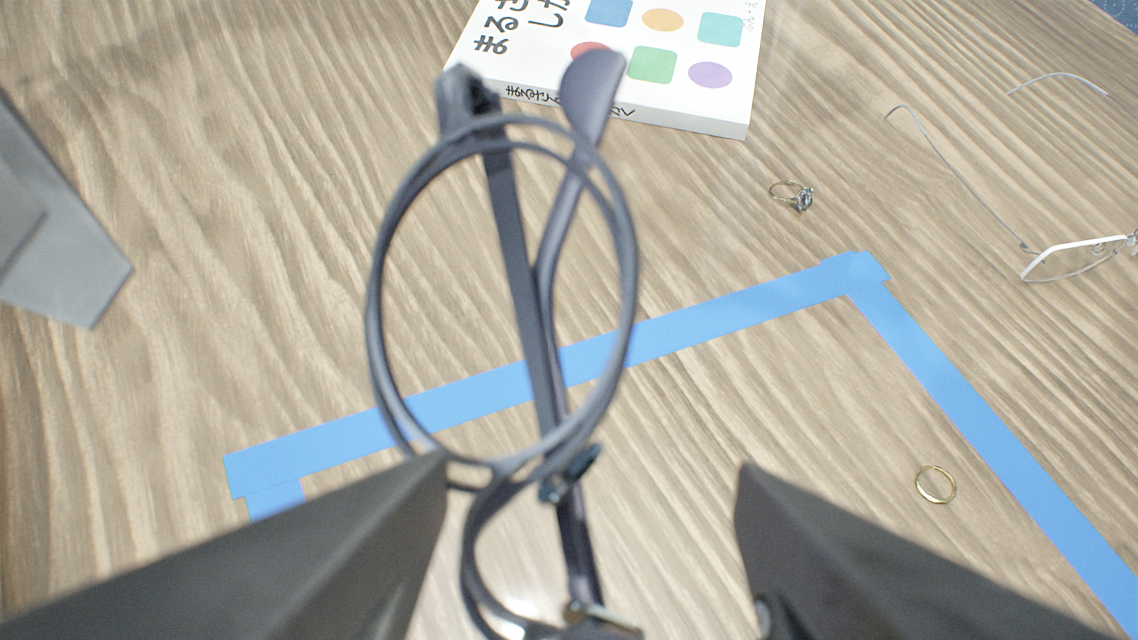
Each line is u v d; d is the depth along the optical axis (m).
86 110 0.518
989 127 0.563
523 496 0.377
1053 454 0.408
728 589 0.357
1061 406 0.425
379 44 0.578
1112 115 0.580
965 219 0.506
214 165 0.495
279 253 0.456
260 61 0.558
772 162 0.527
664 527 0.372
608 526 0.371
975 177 0.530
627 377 0.420
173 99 0.529
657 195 0.502
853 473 0.395
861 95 0.576
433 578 0.352
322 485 0.374
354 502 0.092
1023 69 0.608
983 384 0.431
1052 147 0.554
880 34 0.623
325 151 0.508
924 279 0.474
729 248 0.479
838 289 0.464
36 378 0.399
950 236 0.496
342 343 0.422
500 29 0.573
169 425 0.388
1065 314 0.464
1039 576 0.368
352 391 0.405
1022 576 0.368
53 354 0.408
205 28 0.577
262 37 0.575
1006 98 0.584
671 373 0.423
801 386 0.423
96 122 0.512
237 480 0.373
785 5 0.640
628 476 0.386
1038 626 0.070
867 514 0.382
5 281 0.117
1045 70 0.609
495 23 0.577
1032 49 0.625
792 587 0.094
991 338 0.450
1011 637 0.068
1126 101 0.592
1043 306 0.467
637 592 0.353
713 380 0.422
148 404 0.394
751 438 0.403
